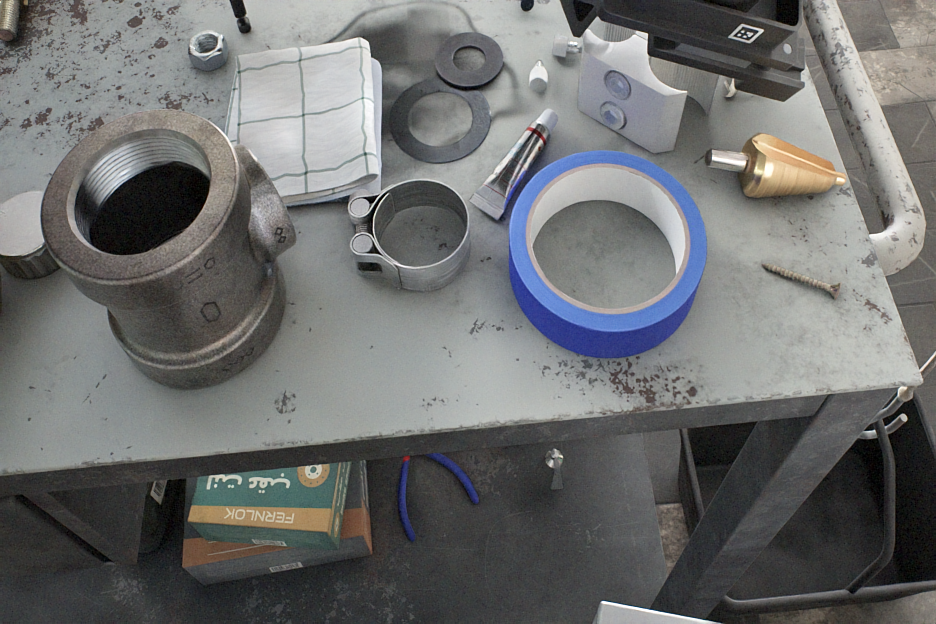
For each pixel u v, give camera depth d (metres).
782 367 0.384
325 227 0.430
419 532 0.950
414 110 0.467
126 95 0.479
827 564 1.241
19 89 0.483
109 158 0.351
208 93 0.478
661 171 0.411
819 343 0.390
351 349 0.394
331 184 0.433
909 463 1.203
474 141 0.455
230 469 0.400
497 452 0.995
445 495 0.970
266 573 0.928
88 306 0.409
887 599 1.190
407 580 0.924
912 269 1.499
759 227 0.423
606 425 0.399
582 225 0.426
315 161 0.439
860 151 0.483
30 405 0.384
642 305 0.374
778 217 0.426
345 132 0.442
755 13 0.392
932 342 1.425
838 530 1.265
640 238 0.422
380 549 0.941
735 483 0.550
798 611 1.215
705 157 0.425
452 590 0.917
